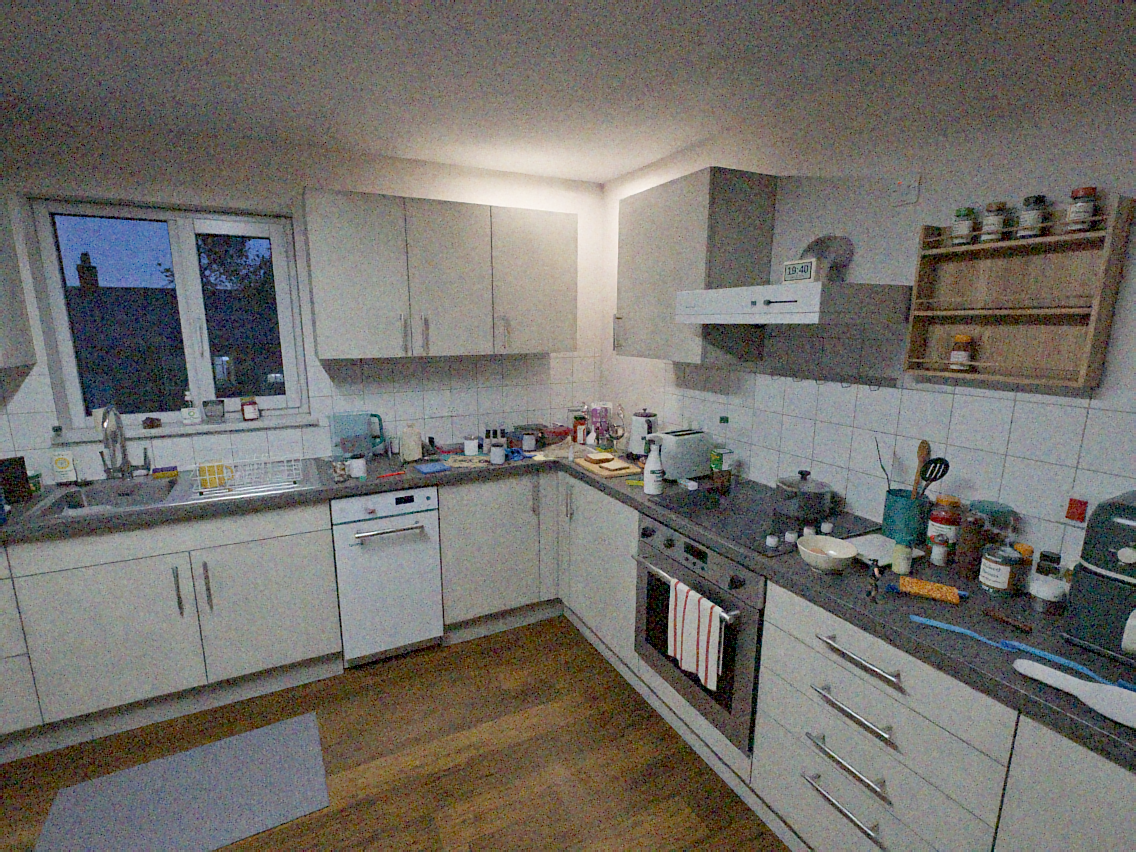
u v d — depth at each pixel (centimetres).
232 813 175.3
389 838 167.2
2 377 213.9
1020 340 143.0
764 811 172.3
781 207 206.5
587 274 319.9
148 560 199.4
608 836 167.8
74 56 163.3
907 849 123.6
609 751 201.0
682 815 174.9
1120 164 123.7
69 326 231.0
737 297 169.4
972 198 150.2
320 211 224.8
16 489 201.5
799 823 151.4
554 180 300.7
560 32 150.1
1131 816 88.5
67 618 191.6
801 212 198.9
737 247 204.2
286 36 152.1
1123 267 124.7
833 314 147.0
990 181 146.2
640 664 218.0
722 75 176.5
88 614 194.2
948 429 160.3
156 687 208.0
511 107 202.5
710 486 218.9
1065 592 123.3
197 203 232.0
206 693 222.3
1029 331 141.1
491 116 211.3
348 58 164.8
